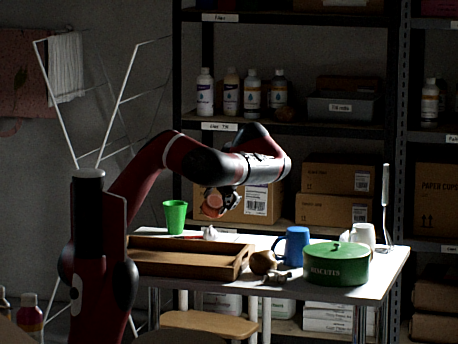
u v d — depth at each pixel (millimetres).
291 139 5590
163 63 5680
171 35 5397
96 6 5712
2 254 6080
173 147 3498
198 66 5639
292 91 5547
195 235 4304
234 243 4035
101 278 3239
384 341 4174
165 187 5791
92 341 3235
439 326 5154
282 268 3916
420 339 5189
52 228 5983
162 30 5651
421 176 5088
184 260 3964
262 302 5150
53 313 5867
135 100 5749
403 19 4907
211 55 5608
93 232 3206
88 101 5811
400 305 5597
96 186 3186
